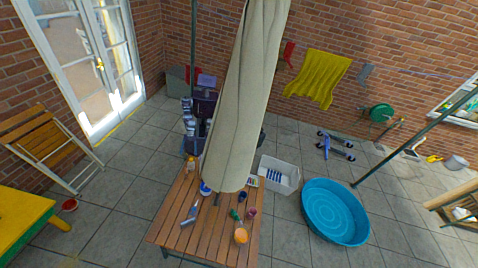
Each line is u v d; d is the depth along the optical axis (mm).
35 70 1566
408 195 2932
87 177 2033
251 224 1406
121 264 1638
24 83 1520
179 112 3347
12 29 1361
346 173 3025
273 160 2647
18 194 1427
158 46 3269
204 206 1439
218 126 802
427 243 2375
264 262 1860
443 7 2339
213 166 932
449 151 3651
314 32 2793
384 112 3204
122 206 1991
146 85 3251
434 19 2430
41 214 1370
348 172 3051
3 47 1339
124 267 1627
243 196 1544
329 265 1957
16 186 1678
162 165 2466
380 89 3140
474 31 2419
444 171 3580
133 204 2028
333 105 3512
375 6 2460
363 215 2304
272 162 2891
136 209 1996
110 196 2044
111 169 2280
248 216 1406
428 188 3138
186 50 3402
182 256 1767
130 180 2225
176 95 3553
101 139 2574
